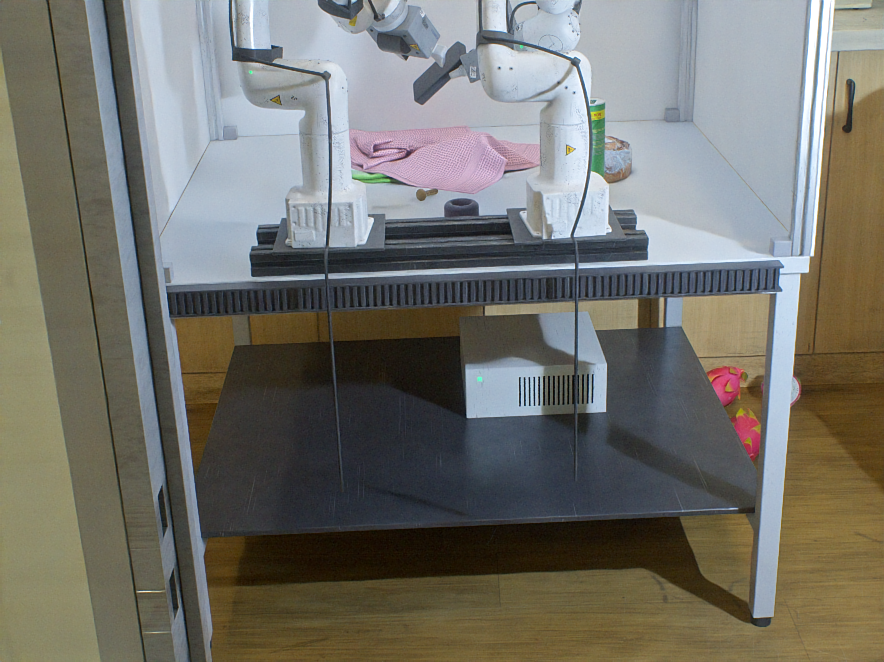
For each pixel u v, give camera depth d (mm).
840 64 3002
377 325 3252
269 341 3268
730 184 2480
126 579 919
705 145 2745
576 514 2332
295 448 2600
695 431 2610
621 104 2946
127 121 838
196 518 2281
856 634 2358
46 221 816
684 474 2452
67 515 902
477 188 2502
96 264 829
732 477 2435
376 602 2500
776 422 2225
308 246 2079
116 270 831
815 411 3182
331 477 2486
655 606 2458
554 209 2060
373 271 2099
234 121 2933
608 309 3237
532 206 2088
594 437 2601
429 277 2077
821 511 2752
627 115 2956
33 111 789
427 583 2554
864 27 2972
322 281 2076
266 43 2058
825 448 3007
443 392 2816
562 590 2516
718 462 2490
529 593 2511
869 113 3046
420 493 2419
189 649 997
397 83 2912
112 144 817
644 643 2354
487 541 2687
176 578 960
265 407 2777
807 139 2030
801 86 2010
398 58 2890
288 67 1998
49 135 795
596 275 2067
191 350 3278
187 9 2695
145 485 892
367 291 2069
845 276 3204
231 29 2025
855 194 3123
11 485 893
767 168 2331
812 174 2046
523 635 2388
